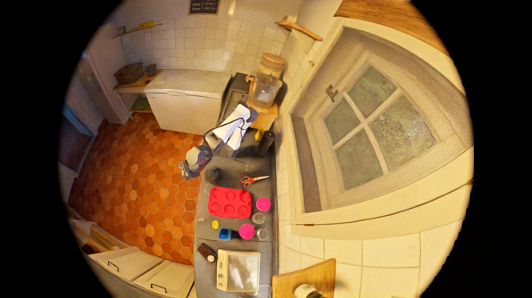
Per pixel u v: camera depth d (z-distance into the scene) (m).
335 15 0.291
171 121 1.412
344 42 0.354
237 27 0.932
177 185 1.311
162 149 1.435
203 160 0.432
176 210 1.159
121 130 1.205
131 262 0.351
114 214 0.675
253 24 0.914
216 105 1.271
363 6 0.134
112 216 0.641
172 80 1.056
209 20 0.785
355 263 0.178
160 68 1.169
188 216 1.186
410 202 0.107
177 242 0.969
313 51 0.519
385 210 0.157
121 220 0.708
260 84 0.717
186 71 1.214
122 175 0.975
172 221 1.073
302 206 0.474
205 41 1.027
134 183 1.037
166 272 0.517
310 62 0.496
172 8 0.473
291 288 0.177
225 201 0.654
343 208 0.272
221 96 1.169
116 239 0.515
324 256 0.289
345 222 0.267
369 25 0.150
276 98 1.106
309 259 0.344
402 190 0.130
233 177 0.781
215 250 0.521
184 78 1.130
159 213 1.044
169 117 1.340
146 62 0.975
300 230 0.431
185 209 1.213
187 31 0.832
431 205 0.062
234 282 0.413
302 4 0.647
